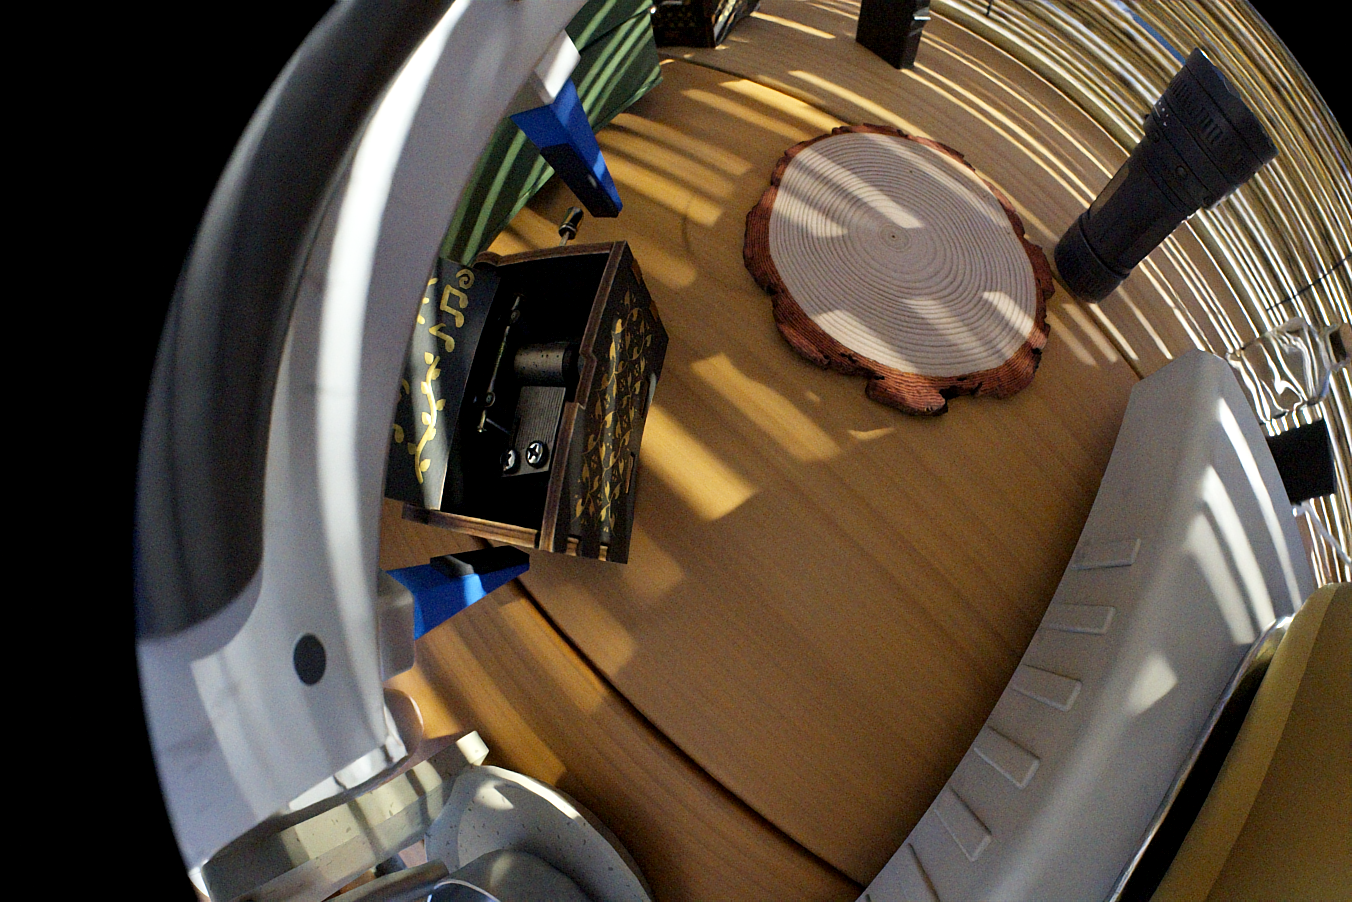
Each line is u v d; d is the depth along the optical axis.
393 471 0.067
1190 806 0.056
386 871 0.766
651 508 0.119
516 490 0.107
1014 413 0.124
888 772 0.117
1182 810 0.056
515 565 0.097
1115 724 0.063
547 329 0.111
